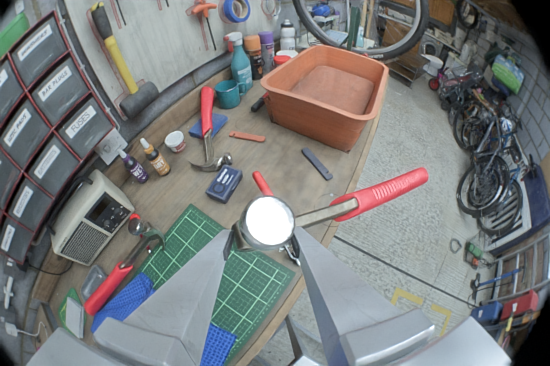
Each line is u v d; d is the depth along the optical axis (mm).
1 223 121
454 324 651
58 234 275
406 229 1200
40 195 238
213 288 77
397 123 1834
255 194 466
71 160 278
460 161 1469
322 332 53
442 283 895
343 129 439
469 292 747
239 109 657
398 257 1100
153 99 411
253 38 601
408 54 2231
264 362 751
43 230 282
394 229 1219
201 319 56
